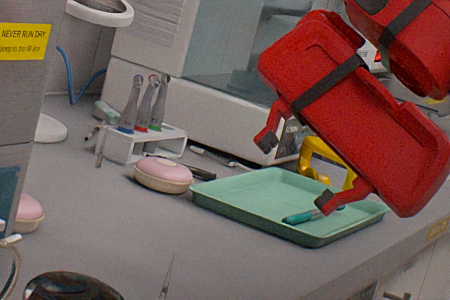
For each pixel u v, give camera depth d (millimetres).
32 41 980
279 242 1351
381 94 1035
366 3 1071
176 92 1755
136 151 1578
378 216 1554
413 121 1023
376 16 1061
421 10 1042
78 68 1916
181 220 1341
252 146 1699
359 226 1489
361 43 1096
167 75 1601
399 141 1027
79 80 1929
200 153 1707
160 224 1303
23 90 989
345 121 1044
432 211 1715
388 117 1039
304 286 1204
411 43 1032
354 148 1032
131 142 1525
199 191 1420
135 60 1786
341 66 1059
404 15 1044
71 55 1886
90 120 1752
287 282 1205
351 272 1316
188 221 1344
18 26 956
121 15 1430
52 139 1539
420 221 1631
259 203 1505
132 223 1279
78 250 1139
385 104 1042
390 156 1021
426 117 1018
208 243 1276
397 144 1024
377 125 1036
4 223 967
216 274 1174
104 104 1779
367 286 1480
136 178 1454
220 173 1627
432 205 1757
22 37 965
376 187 1015
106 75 1809
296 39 1089
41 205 1257
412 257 1692
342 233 1430
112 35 1986
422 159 1012
